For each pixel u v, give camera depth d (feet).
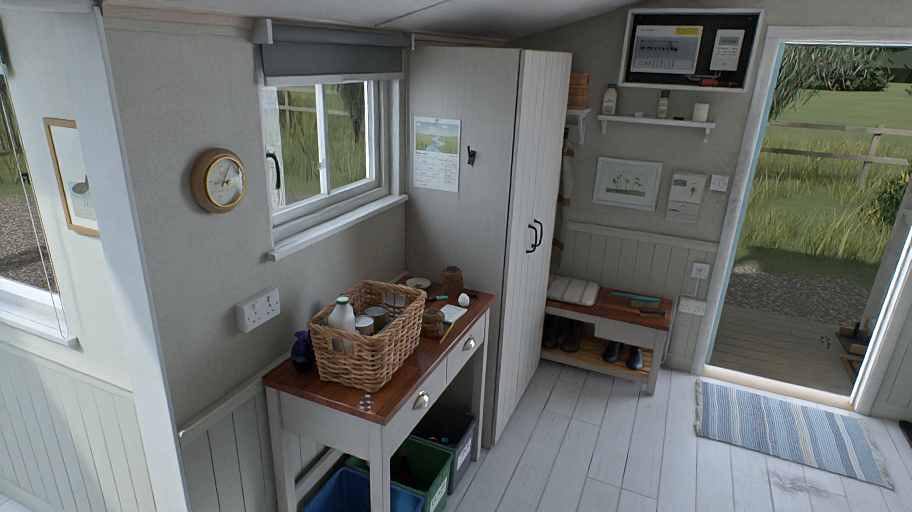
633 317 9.865
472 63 6.753
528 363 9.849
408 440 7.500
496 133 6.910
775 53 8.706
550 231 9.588
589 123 10.269
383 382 5.308
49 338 5.463
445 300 7.250
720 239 9.887
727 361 11.420
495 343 7.925
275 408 5.552
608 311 10.065
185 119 4.198
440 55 6.893
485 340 7.616
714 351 11.788
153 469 4.905
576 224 10.926
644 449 8.747
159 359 4.323
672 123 9.344
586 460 8.465
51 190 4.813
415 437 7.525
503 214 7.224
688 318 10.628
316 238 5.856
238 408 5.295
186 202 4.342
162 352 4.337
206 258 4.631
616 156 10.254
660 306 10.344
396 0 5.201
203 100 4.320
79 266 5.008
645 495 7.823
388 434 5.159
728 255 10.124
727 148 9.439
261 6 4.374
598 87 10.000
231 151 4.589
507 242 7.339
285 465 5.831
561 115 8.783
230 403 5.154
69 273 5.114
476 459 8.332
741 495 7.884
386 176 7.504
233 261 4.926
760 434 9.162
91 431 5.867
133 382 4.583
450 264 7.817
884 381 9.545
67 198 4.690
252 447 5.595
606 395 10.116
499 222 7.286
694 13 8.786
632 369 10.239
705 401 10.010
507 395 8.750
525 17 8.028
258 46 4.750
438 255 7.854
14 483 7.215
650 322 9.699
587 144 10.406
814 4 8.329
